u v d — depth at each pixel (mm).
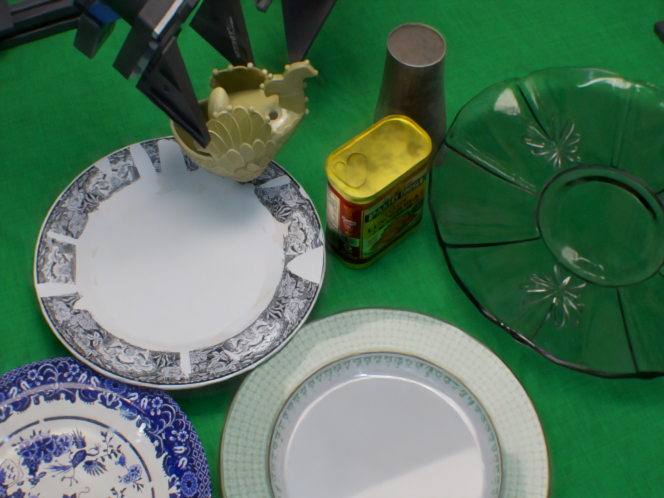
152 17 991
